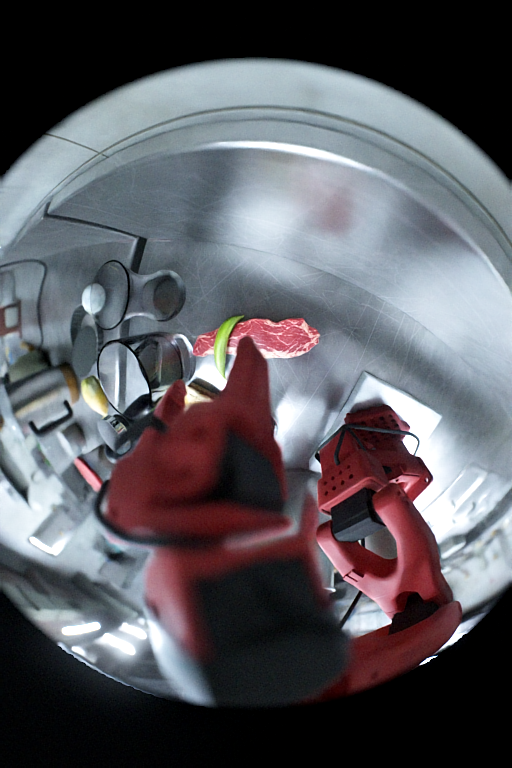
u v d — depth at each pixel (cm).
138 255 19.5
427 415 16.6
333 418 21.5
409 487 12.7
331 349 18.6
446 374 15.8
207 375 22.8
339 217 5.8
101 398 26.6
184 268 18.3
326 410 21.3
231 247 16.6
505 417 12.9
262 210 7.5
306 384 20.6
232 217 9.3
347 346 18.1
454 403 16.5
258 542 16.1
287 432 23.5
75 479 136.0
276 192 5.4
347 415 18.5
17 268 25.3
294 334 17.9
